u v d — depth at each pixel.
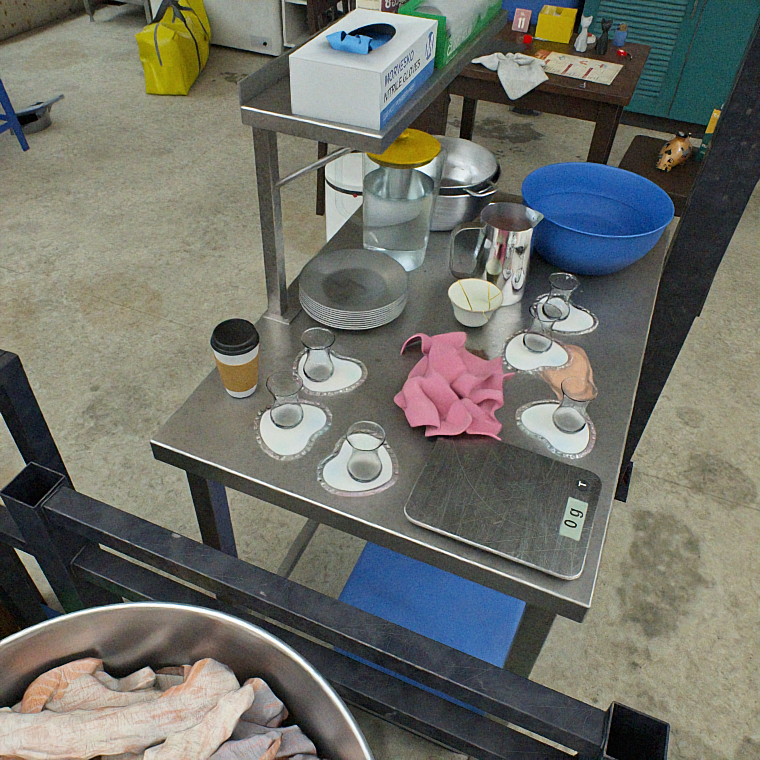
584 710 0.607
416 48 0.892
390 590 1.318
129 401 2.155
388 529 0.838
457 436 0.929
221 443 0.928
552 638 1.637
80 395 2.166
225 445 0.926
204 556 0.706
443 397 0.970
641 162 2.495
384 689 0.728
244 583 0.685
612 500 0.883
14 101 3.782
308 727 0.609
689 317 1.533
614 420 0.986
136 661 0.653
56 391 2.175
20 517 0.767
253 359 0.944
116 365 2.272
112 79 4.061
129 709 0.582
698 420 2.183
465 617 1.283
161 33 3.719
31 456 1.055
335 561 1.767
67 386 2.193
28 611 1.074
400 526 0.842
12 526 0.857
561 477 0.883
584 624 1.666
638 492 1.965
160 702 0.589
